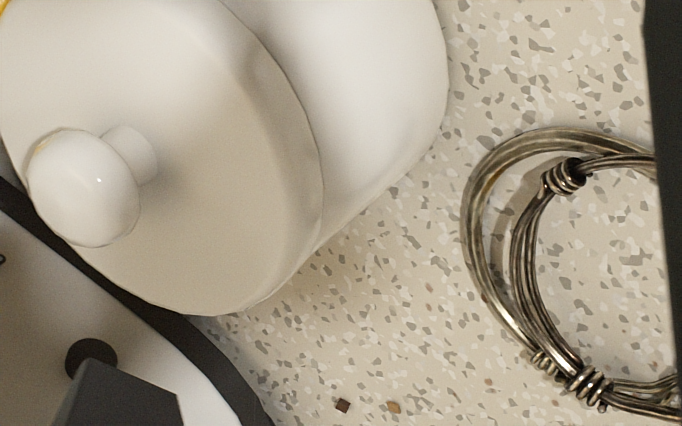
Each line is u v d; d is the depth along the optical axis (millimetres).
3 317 510
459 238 462
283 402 532
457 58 434
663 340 441
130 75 402
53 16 406
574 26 411
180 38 387
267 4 397
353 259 487
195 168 405
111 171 395
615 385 451
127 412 190
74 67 411
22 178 441
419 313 483
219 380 519
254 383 535
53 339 510
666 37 131
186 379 515
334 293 498
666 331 439
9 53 421
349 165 409
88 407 187
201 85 391
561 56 417
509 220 450
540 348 456
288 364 523
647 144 415
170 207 416
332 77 401
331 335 507
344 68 404
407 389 500
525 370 472
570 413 470
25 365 502
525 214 429
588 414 467
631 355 449
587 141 418
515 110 432
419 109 426
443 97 434
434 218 463
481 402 486
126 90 405
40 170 399
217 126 394
